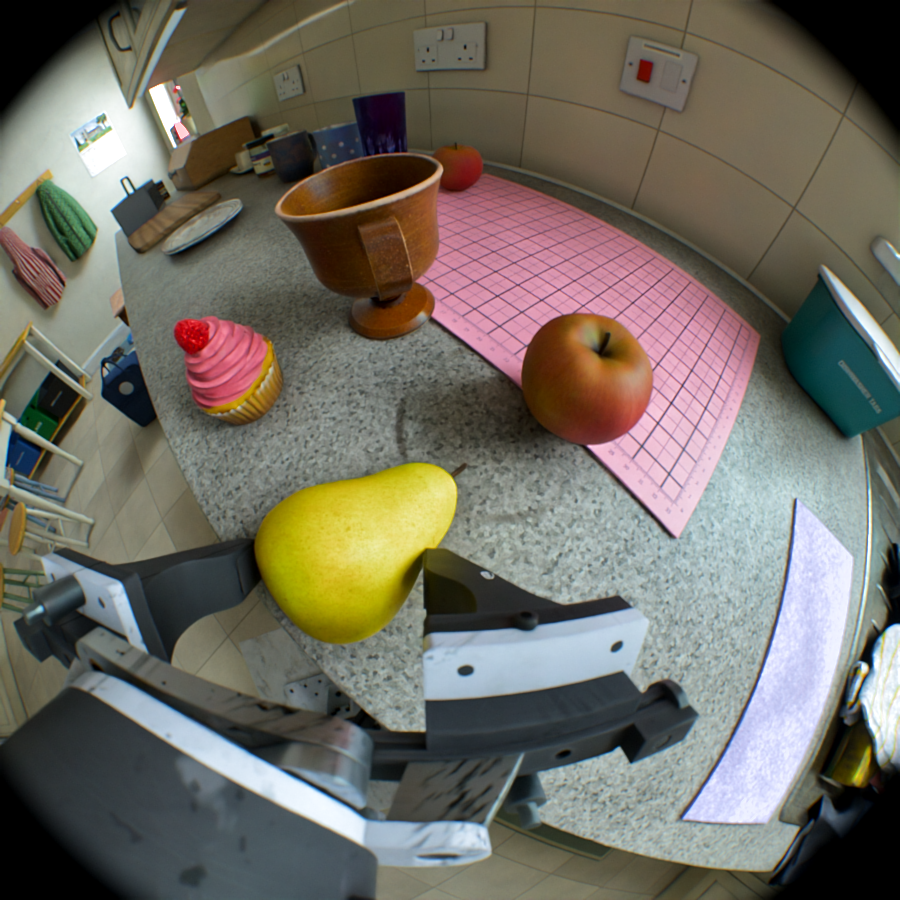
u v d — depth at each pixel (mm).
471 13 153
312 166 408
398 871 452
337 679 124
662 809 74
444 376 195
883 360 81
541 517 157
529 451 173
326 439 179
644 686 114
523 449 173
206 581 84
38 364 1015
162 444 1220
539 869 433
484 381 193
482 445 175
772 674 97
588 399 117
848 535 127
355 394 191
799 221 147
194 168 507
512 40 179
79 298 1127
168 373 212
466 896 374
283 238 296
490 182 343
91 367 1492
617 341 124
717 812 58
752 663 107
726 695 102
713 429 173
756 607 122
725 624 122
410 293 211
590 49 147
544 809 87
